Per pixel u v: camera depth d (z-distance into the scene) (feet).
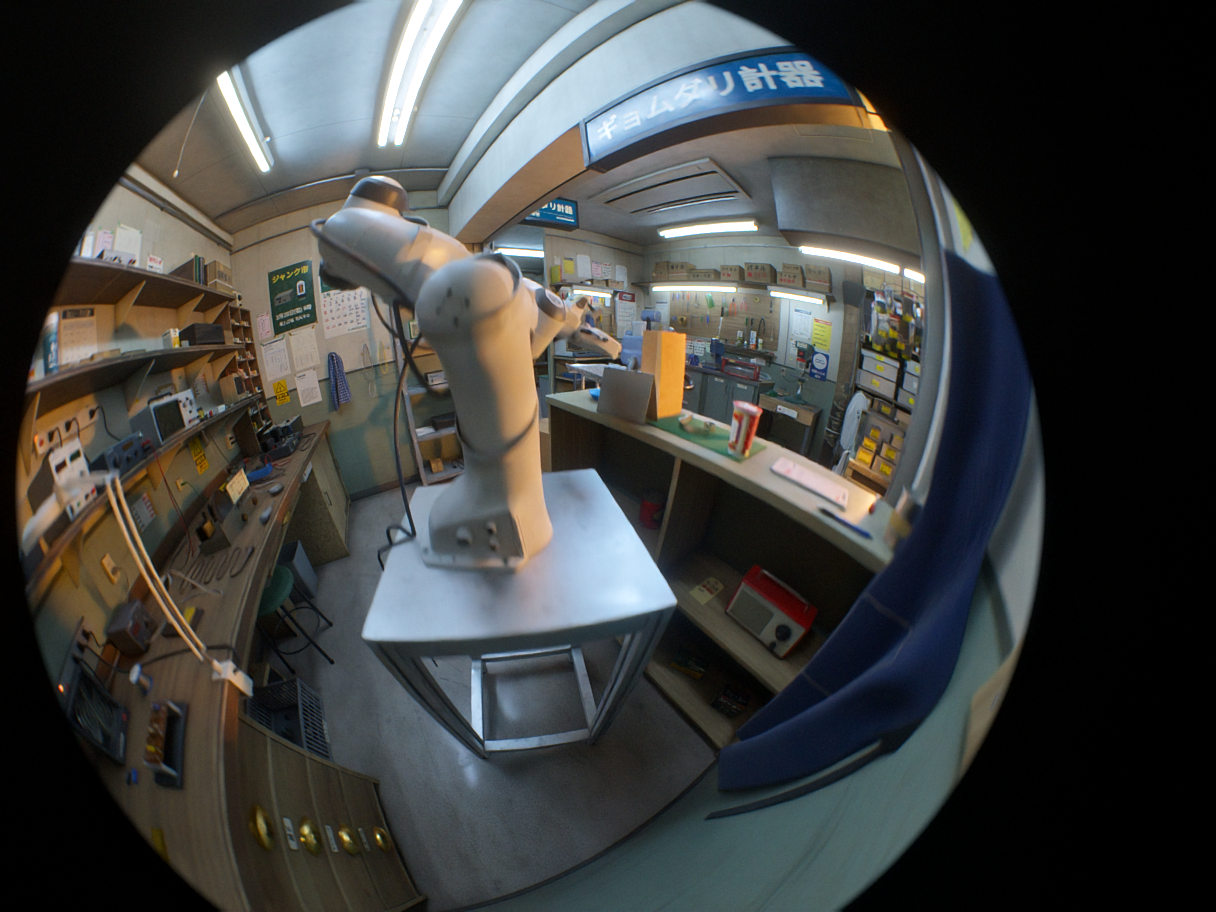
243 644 1.185
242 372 3.879
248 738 0.816
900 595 0.425
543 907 0.601
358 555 5.552
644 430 2.250
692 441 2.018
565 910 0.498
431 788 2.065
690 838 0.764
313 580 4.606
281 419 5.576
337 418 6.398
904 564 0.422
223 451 3.592
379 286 0.890
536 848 1.495
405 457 7.820
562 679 3.339
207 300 2.172
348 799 1.324
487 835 1.626
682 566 2.759
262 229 3.023
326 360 5.633
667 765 2.147
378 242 0.765
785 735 0.696
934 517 0.297
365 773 2.071
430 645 1.072
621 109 1.005
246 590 1.489
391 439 7.399
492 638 1.062
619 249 9.523
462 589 1.263
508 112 1.811
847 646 0.638
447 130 2.380
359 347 5.931
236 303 3.271
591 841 1.518
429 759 2.382
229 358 3.263
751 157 1.941
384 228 0.754
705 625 2.116
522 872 1.236
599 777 2.179
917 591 0.353
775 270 5.584
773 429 8.188
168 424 1.441
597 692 3.130
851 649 0.616
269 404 5.244
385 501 7.425
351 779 1.597
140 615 0.730
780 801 0.478
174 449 1.692
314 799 0.966
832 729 0.469
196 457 2.669
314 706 2.505
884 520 0.958
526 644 1.120
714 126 0.670
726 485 2.511
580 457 4.035
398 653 1.089
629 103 0.903
